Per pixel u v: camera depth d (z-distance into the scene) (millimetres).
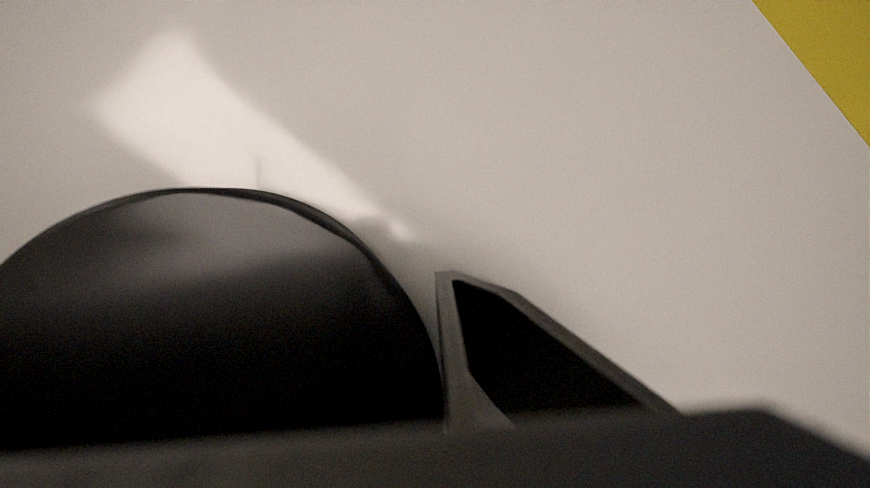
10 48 104
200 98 110
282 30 112
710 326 135
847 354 142
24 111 105
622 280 130
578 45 122
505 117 121
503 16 119
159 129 109
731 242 134
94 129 107
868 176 139
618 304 130
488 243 123
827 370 142
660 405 65
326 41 113
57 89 105
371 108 116
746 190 133
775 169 134
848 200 138
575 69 123
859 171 138
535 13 120
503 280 124
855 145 137
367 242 118
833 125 135
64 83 106
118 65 107
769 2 129
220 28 109
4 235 106
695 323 134
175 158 110
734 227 133
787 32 131
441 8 117
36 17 104
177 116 110
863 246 140
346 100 115
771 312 137
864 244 140
